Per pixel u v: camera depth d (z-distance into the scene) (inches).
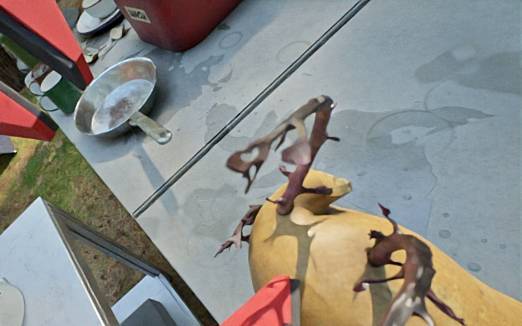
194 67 21.36
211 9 20.67
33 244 20.93
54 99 26.20
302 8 18.47
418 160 11.63
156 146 19.71
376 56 14.49
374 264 2.08
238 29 20.73
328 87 15.09
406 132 12.29
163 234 16.27
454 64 12.51
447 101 12.02
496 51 11.92
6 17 2.13
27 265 20.23
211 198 15.72
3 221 80.18
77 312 16.23
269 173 14.64
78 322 15.90
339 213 2.53
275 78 17.11
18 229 22.71
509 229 9.48
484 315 2.00
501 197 9.92
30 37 2.14
